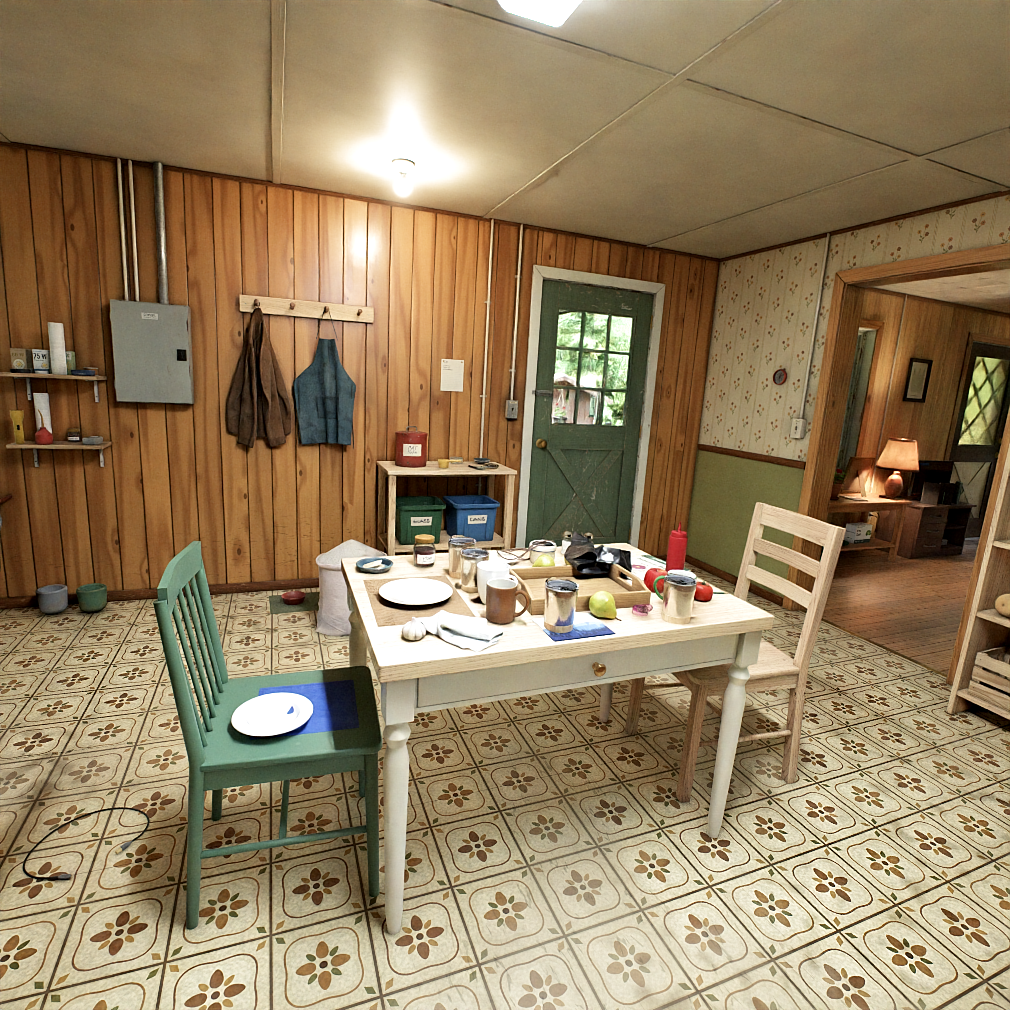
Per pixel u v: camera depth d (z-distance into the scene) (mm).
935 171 2418
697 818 1843
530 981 1298
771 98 1930
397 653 1252
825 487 3605
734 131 2195
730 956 1382
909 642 3334
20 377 2789
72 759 1932
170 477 3237
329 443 3520
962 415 5712
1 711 2165
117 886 1467
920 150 2232
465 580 1638
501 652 1294
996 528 2381
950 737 2373
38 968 1245
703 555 4524
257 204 3113
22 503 3001
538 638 1369
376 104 2152
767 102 1959
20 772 1850
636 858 1670
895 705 2612
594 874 1605
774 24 1540
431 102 2114
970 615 2477
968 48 1571
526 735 2240
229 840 1643
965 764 2192
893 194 2721
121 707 2249
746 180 2686
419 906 1474
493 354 3784
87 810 1714
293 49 1804
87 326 2947
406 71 1905
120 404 3074
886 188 2653
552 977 1310
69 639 2771
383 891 1511
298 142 2547
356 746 1392
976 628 2484
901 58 1645
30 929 1332
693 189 2853
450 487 3868
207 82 2039
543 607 1509
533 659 1330
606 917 1473
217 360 3204
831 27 1533
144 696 2336
